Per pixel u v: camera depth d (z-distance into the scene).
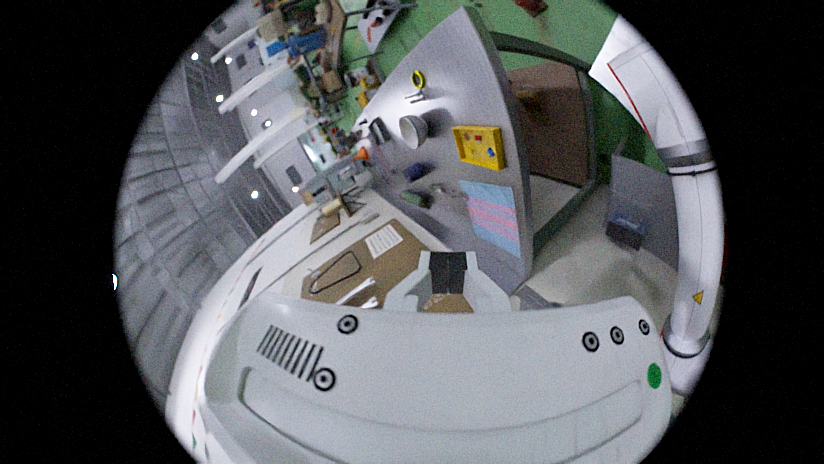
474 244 0.716
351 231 1.330
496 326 0.053
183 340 1.821
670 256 0.222
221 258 5.359
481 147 0.368
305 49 0.949
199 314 2.382
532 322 0.052
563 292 0.437
